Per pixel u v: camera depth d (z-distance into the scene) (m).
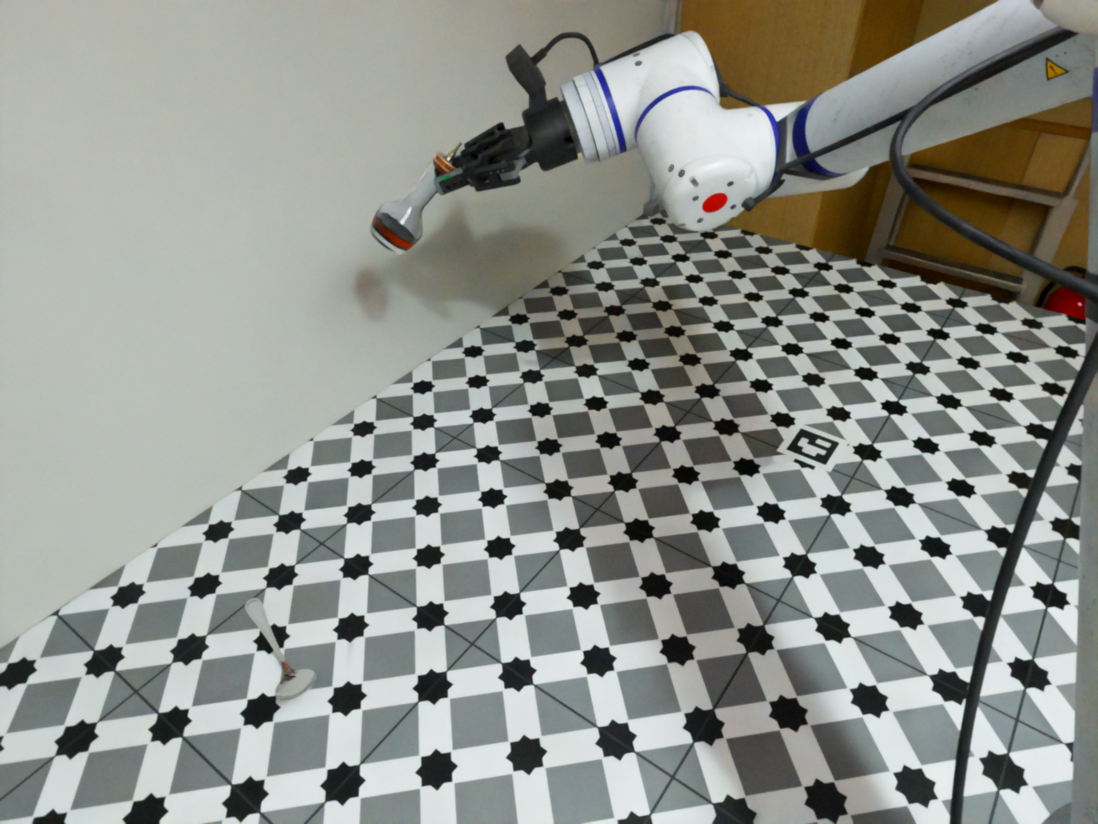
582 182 1.540
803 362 1.314
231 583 0.955
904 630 0.884
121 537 0.963
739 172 0.771
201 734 0.798
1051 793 0.736
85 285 0.814
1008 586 0.364
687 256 1.632
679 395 1.246
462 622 0.903
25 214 0.743
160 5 0.774
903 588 0.931
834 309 1.450
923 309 1.444
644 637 0.882
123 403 0.899
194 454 1.008
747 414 1.204
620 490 1.074
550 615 0.909
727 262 1.607
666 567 0.963
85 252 0.802
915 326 1.398
